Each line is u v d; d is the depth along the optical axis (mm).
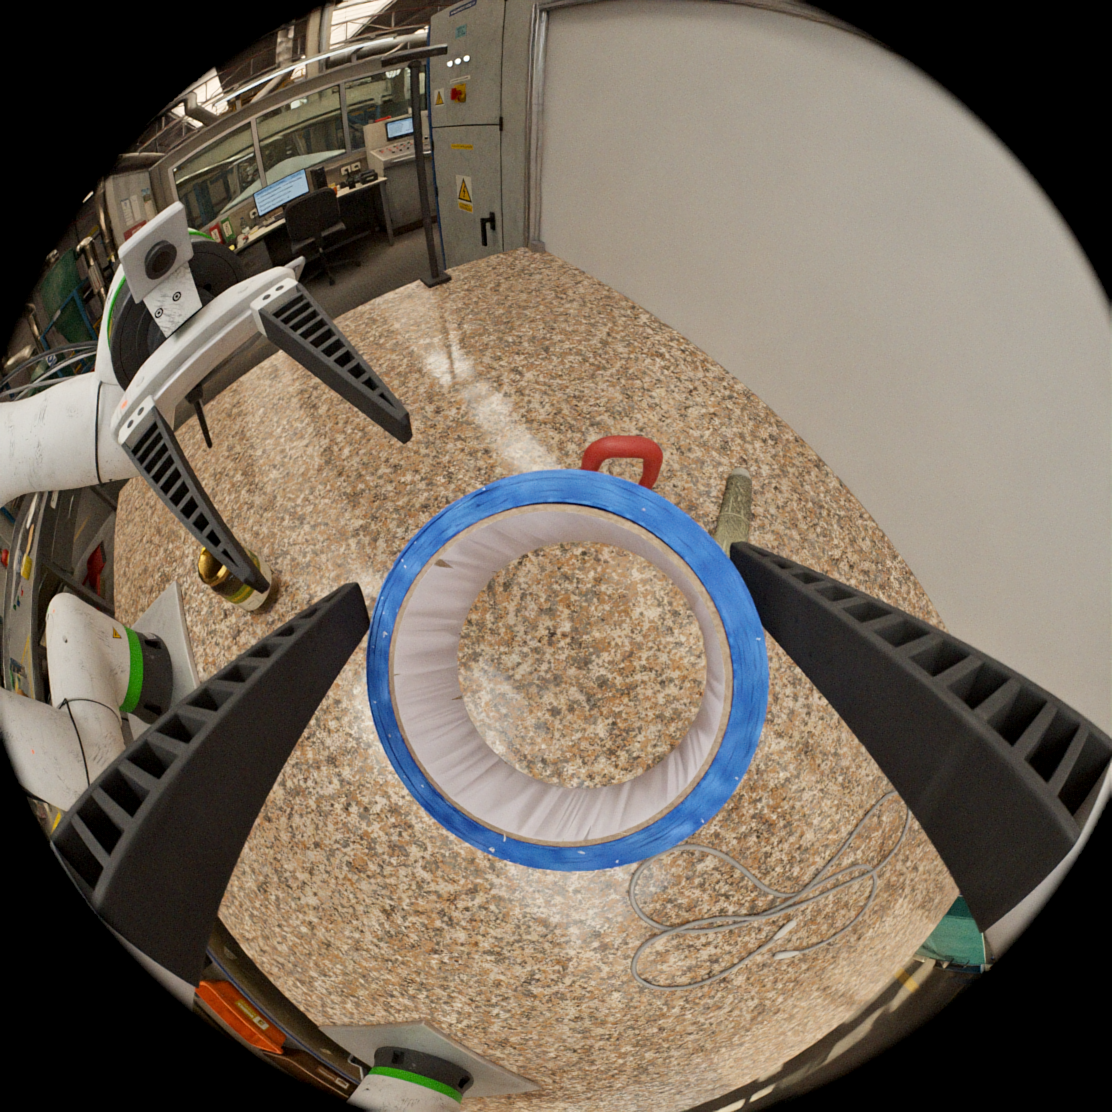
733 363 659
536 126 534
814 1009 175
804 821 366
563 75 368
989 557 357
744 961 266
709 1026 204
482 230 1156
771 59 129
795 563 79
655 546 84
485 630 463
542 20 203
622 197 576
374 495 531
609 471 564
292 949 226
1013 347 188
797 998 205
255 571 90
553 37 261
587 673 448
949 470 383
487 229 1206
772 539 533
